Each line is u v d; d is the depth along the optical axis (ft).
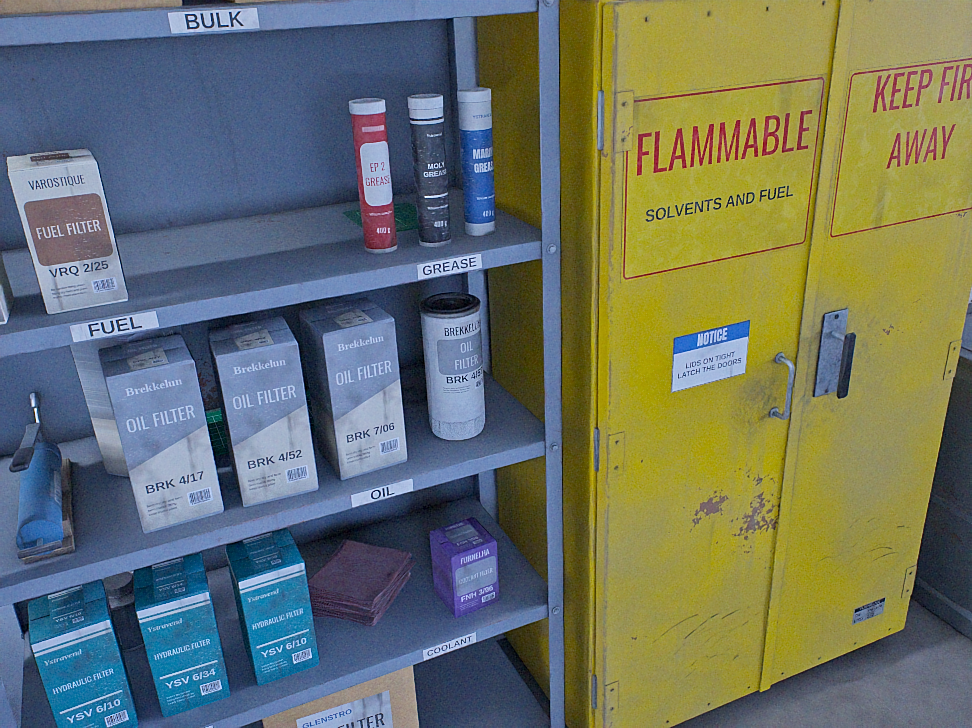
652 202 4.760
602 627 5.893
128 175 5.140
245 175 5.412
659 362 5.206
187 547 4.569
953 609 7.766
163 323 4.092
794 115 4.943
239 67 5.174
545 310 4.937
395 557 6.033
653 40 4.404
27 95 4.791
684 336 5.210
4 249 5.017
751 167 4.952
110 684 4.864
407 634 5.628
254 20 3.779
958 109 5.450
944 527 7.657
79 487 5.043
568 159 4.948
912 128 5.351
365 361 4.776
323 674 5.345
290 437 4.715
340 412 4.814
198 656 5.023
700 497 5.787
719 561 6.106
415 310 6.239
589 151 4.723
